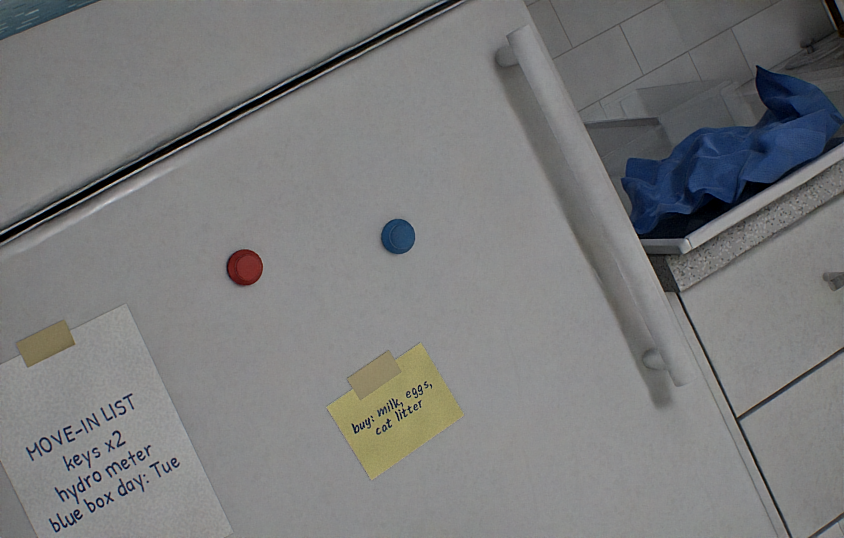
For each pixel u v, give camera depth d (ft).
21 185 4.790
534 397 5.280
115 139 4.878
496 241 5.245
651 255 5.767
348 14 5.103
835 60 7.503
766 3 8.161
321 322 5.067
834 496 6.004
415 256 5.162
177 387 4.927
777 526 5.927
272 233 5.022
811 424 5.974
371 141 5.122
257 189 5.010
